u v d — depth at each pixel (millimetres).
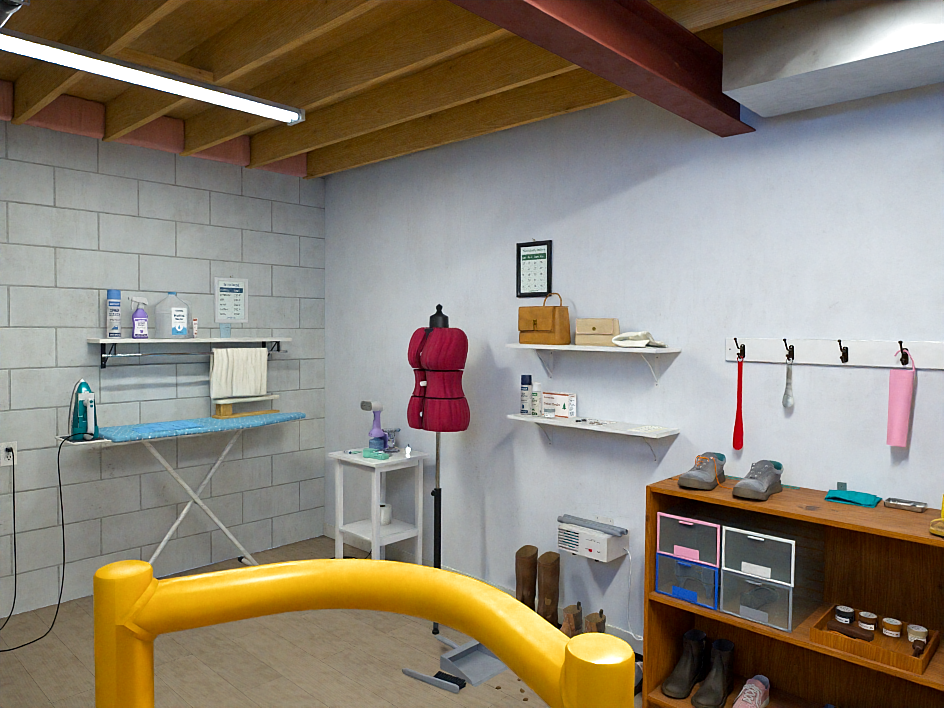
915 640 2047
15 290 3293
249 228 4174
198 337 3960
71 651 2959
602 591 3105
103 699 981
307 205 4473
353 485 4403
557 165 3239
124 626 976
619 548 2944
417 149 3669
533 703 2583
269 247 4276
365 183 4263
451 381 3293
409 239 3984
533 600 3208
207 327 4002
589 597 3155
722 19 2093
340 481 3802
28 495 3358
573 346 2928
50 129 3364
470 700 2599
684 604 2398
